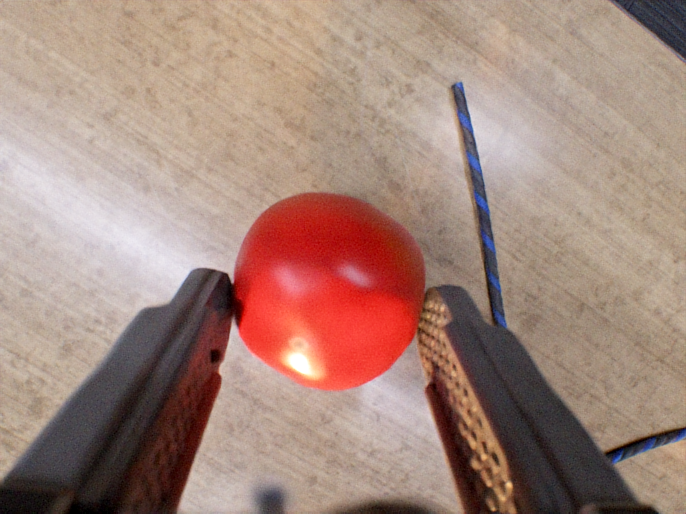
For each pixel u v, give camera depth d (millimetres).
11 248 145
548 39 143
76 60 138
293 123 143
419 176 148
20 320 148
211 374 95
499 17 141
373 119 144
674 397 163
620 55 145
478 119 146
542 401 66
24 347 150
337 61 141
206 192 145
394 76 143
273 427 158
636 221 153
